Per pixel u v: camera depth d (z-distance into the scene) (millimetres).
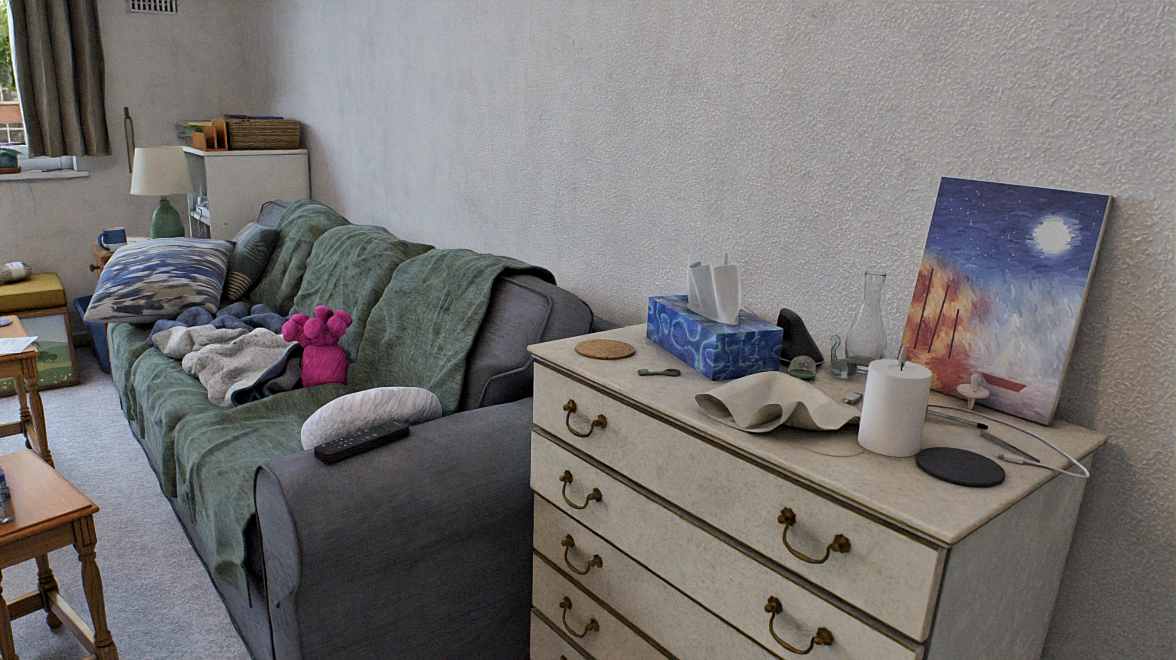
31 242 3506
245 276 2640
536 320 1626
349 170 3006
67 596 1871
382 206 2813
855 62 1276
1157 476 1011
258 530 1427
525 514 1577
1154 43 941
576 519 1292
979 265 1124
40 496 1468
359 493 1310
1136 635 1057
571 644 1379
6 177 3336
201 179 3402
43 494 1476
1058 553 1058
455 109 2310
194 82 3771
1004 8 1078
